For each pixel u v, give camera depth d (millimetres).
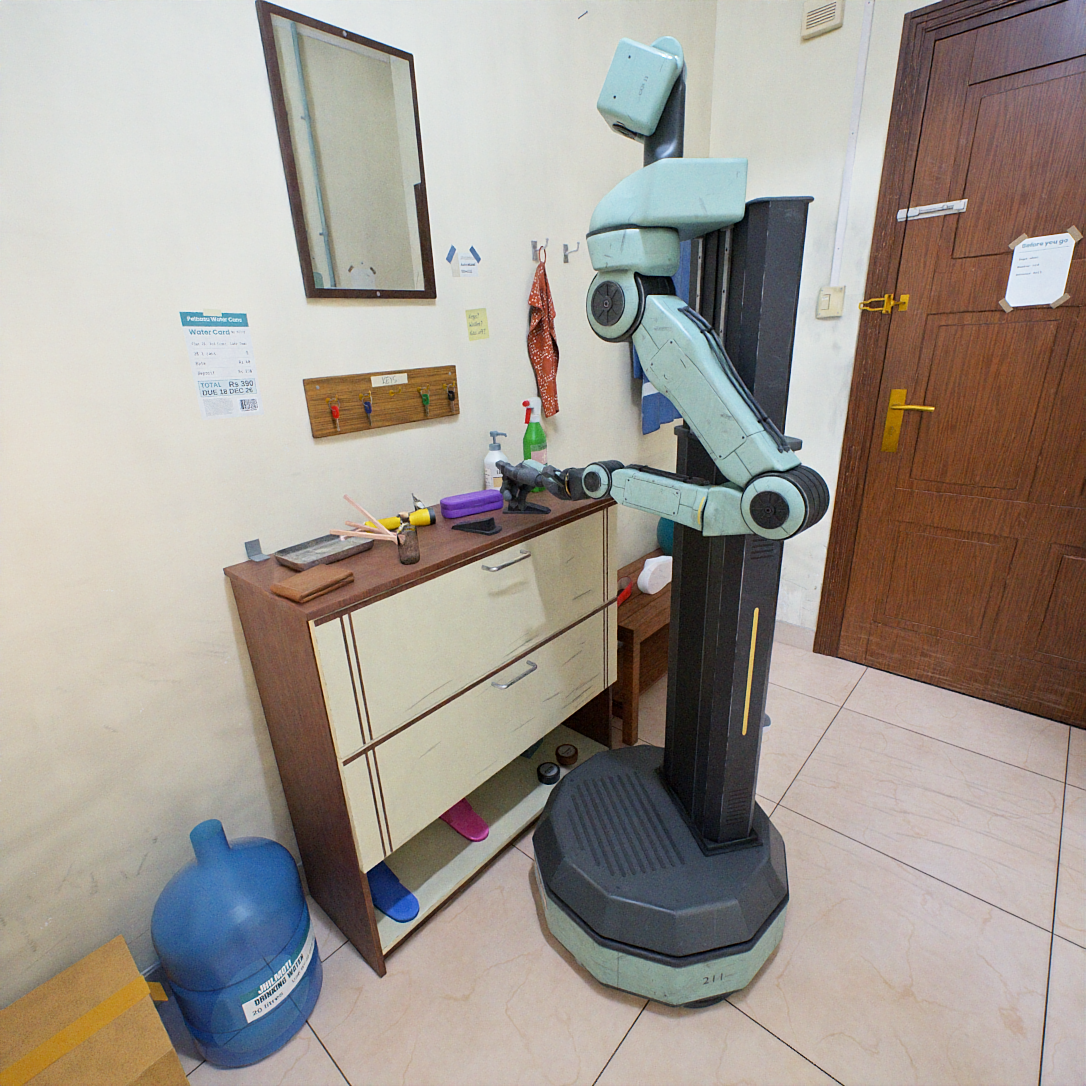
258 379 1159
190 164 1003
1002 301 1754
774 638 2577
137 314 992
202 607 1171
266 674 1206
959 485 1970
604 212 872
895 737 1948
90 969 1082
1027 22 1559
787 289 882
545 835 1364
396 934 1314
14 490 922
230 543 1185
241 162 1059
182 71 969
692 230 913
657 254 869
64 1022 997
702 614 1143
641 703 2203
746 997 1220
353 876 1213
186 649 1165
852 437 2132
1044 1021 1150
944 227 1801
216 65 1001
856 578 2276
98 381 972
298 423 1238
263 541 1235
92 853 1115
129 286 976
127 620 1077
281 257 1144
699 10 1958
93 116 899
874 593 2248
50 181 879
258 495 1207
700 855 1249
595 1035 1170
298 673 1076
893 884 1445
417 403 1431
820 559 2349
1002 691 2056
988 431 1871
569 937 1255
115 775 1117
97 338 959
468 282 1488
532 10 1460
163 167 977
